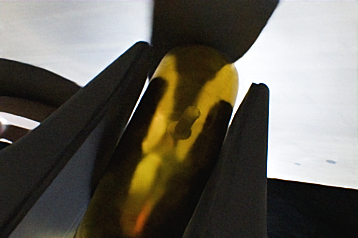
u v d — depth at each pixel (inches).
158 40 3.87
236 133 2.57
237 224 2.16
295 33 3.15
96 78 2.62
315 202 123.16
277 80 3.83
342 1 2.71
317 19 2.94
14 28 4.63
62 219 2.73
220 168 2.55
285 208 140.21
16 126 7.67
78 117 2.40
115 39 4.12
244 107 2.73
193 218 2.91
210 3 3.15
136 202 2.62
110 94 2.56
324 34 3.05
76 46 4.53
